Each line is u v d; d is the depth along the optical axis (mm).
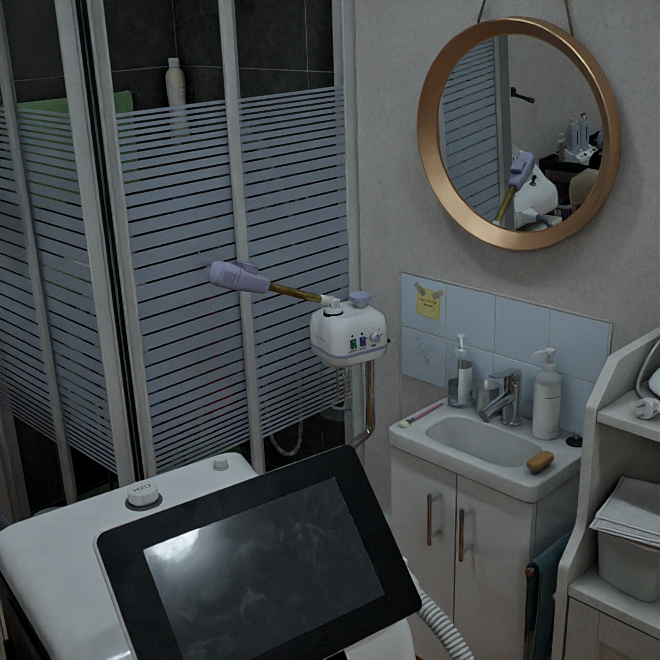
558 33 1744
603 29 1739
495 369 2171
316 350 2103
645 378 1673
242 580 950
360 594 999
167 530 939
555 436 2030
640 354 1632
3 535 1195
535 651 1897
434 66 1978
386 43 2141
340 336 2017
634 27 1694
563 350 2012
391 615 1004
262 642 931
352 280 2413
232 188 2061
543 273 1998
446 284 2212
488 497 1952
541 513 1903
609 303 1897
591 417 1566
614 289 1880
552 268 1977
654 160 1738
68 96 1759
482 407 2145
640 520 1556
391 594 1015
